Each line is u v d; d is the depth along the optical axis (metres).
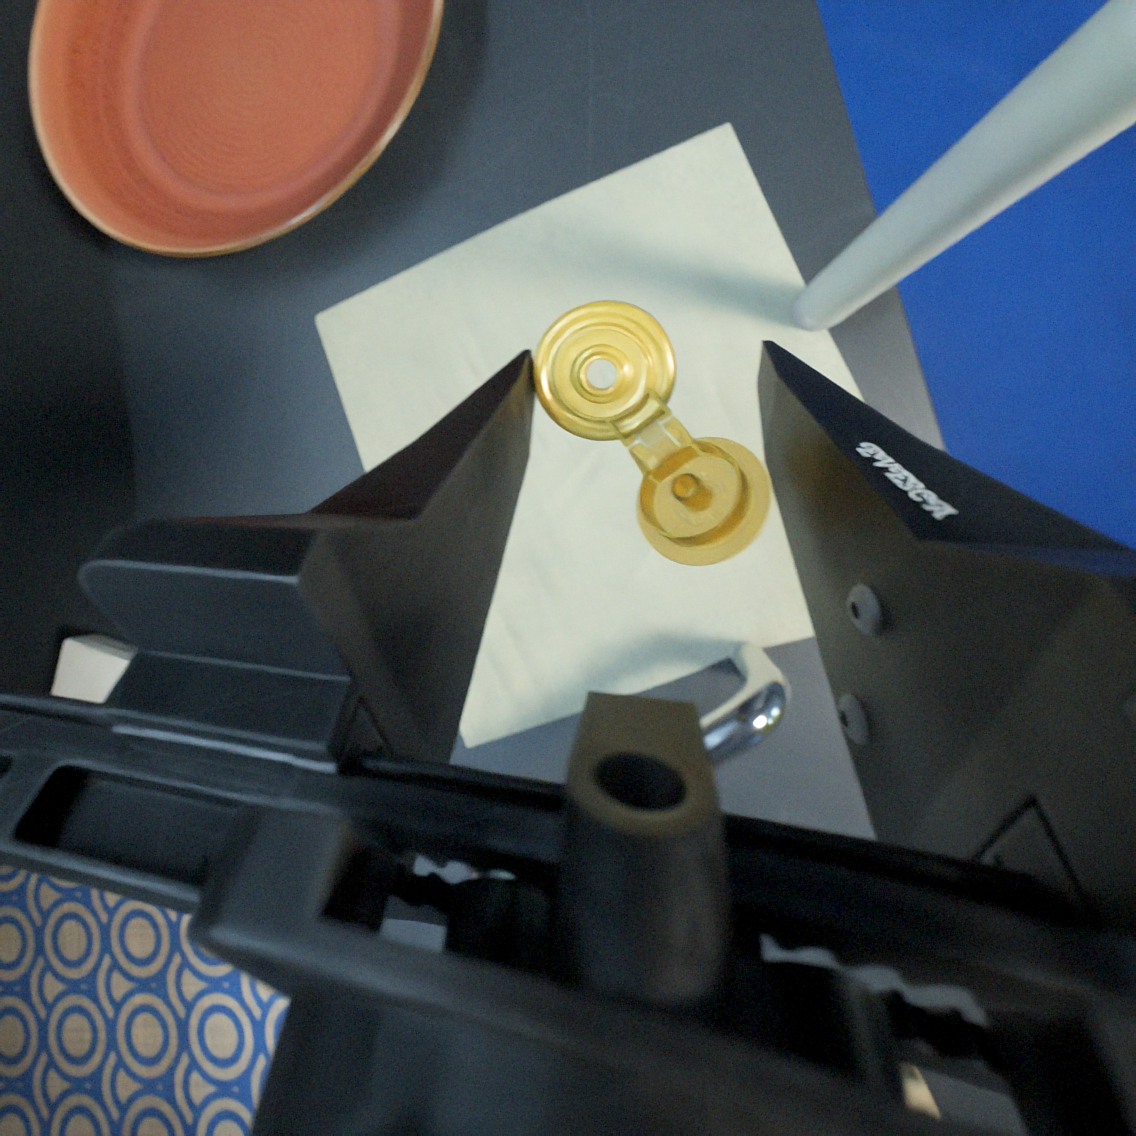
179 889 0.061
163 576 0.061
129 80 0.423
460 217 0.367
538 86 0.360
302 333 0.389
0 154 0.472
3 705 0.084
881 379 0.301
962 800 0.060
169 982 0.374
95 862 0.065
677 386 0.326
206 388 0.406
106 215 0.383
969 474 0.071
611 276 0.340
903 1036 0.054
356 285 0.382
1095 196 0.986
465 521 0.094
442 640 0.090
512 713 0.335
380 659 0.073
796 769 0.298
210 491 0.399
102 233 0.440
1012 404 0.991
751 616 0.308
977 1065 0.052
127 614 0.069
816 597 0.091
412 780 0.066
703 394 0.322
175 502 0.405
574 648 0.329
